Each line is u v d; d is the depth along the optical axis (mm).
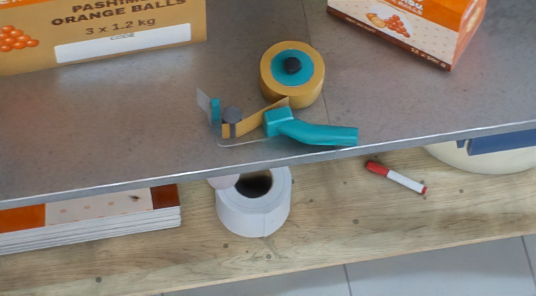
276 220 3207
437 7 2550
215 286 3412
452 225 3261
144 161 2591
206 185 3295
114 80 2664
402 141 2621
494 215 3274
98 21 2584
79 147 2601
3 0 2477
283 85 2604
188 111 2638
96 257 3211
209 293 3404
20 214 3149
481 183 3309
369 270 3437
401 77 2678
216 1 2745
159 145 2606
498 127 2639
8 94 2647
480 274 3437
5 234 3134
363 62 2691
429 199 3289
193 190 3289
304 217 3264
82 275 3192
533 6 2752
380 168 3302
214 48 2699
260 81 2633
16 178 2571
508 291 3419
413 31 2642
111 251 3219
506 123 2638
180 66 2680
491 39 2718
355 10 2684
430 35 2625
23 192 2559
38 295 3169
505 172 3313
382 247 3234
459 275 3435
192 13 2623
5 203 2558
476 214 3274
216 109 2595
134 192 3177
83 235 3207
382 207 3278
